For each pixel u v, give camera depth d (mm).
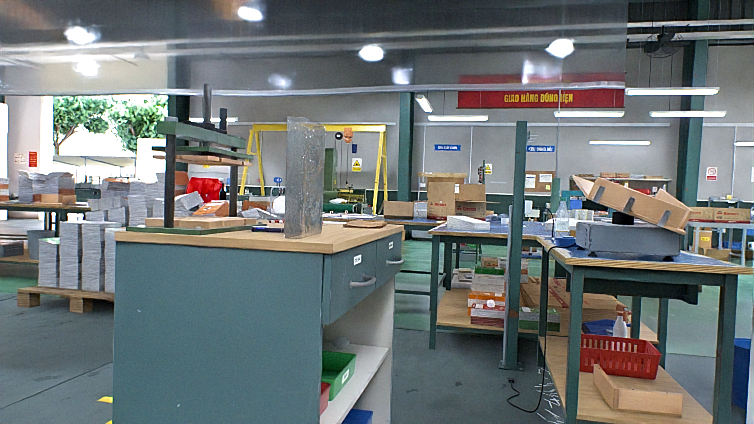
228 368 1149
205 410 1164
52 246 4065
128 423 1210
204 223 1232
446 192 4718
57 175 5616
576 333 1865
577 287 1861
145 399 1198
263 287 1126
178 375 1178
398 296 4932
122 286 1205
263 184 12435
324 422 1300
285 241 1108
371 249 1464
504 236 3079
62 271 4042
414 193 12131
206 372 1162
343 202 7510
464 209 4723
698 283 1780
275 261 1119
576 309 1863
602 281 2179
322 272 1098
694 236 9843
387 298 1968
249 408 1140
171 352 1180
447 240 3193
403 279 5985
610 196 1821
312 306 1102
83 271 3999
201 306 1161
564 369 2375
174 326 1177
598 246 1879
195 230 1177
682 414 1903
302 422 1113
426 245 10551
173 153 1208
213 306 1154
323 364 1686
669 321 4257
